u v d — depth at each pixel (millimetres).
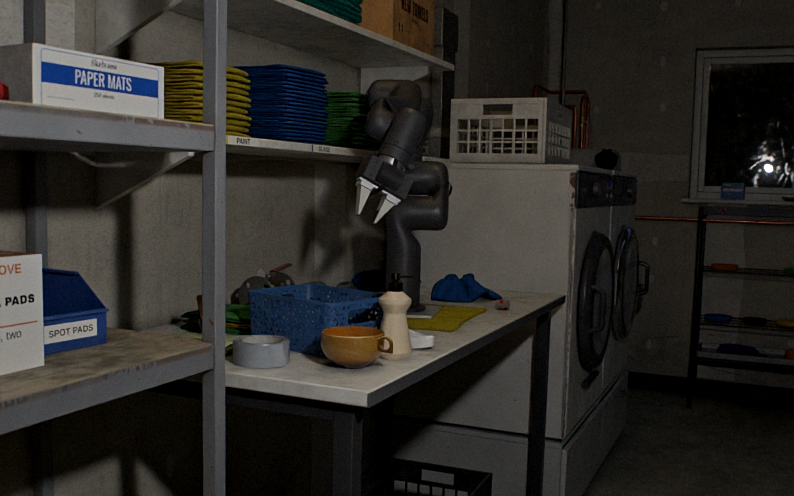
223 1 1387
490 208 2921
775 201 4681
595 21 5050
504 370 2949
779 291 4741
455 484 2609
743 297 4827
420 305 2274
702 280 4881
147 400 1965
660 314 5036
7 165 1555
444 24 3393
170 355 1331
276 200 2431
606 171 3262
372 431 3149
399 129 1861
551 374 2878
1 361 1157
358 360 1542
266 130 1999
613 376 3772
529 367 2909
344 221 2830
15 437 1611
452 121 3045
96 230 1779
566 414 2869
